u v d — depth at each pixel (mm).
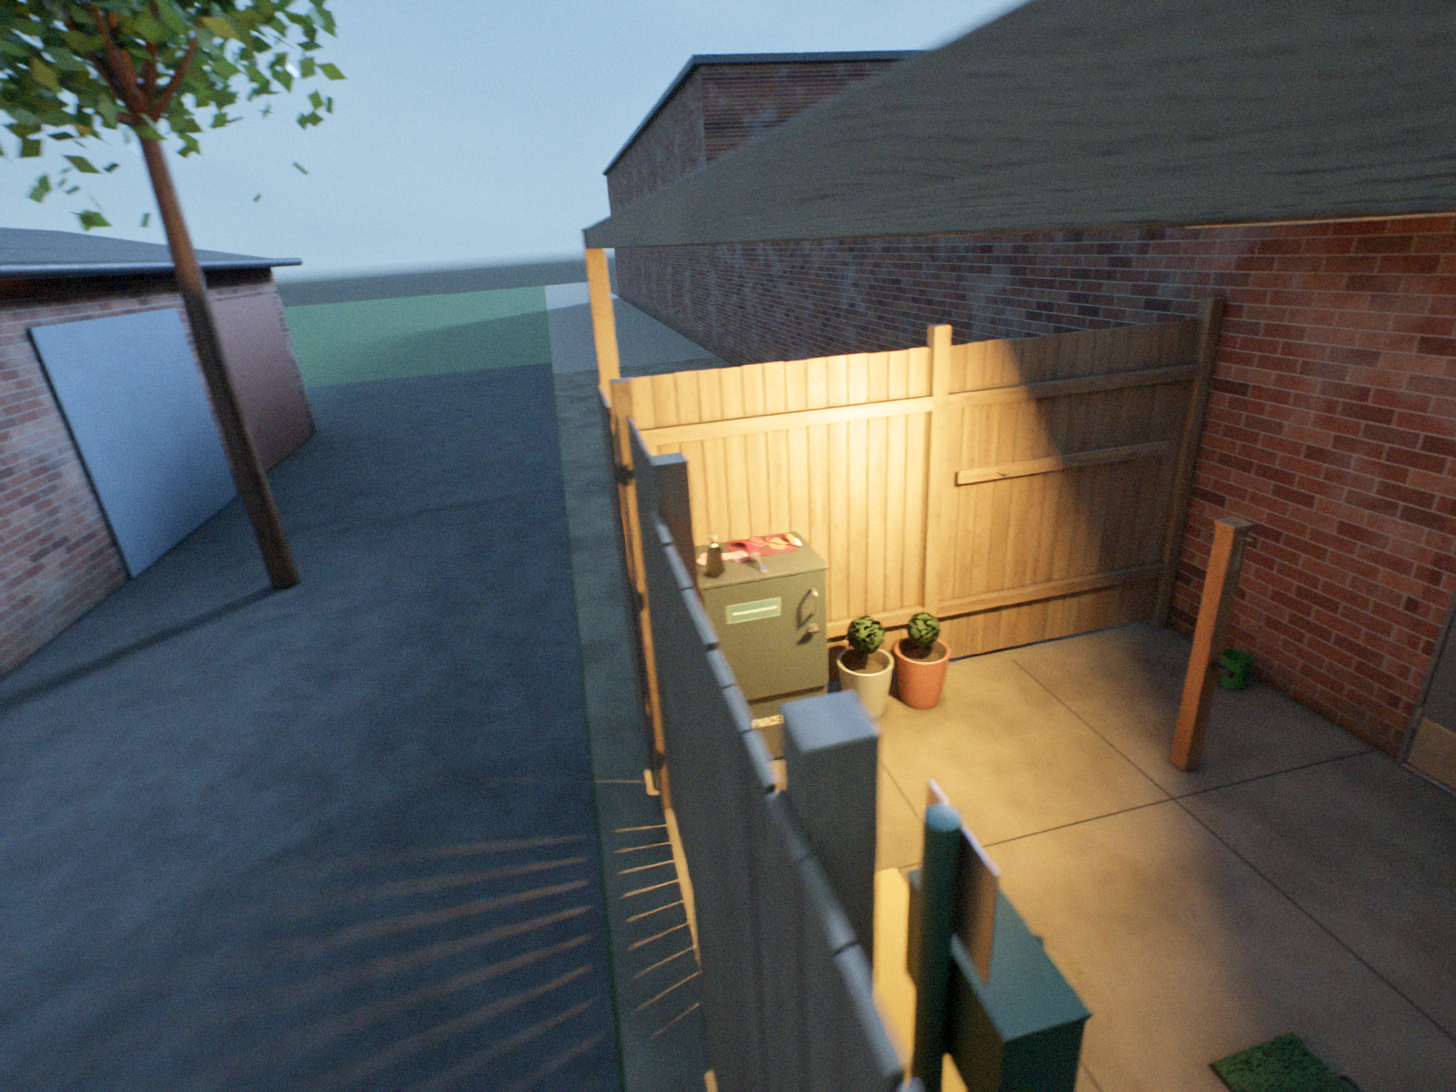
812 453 3533
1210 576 2970
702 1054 2259
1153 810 3057
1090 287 4645
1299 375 3415
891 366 3474
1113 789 3183
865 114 395
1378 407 3110
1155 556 4255
